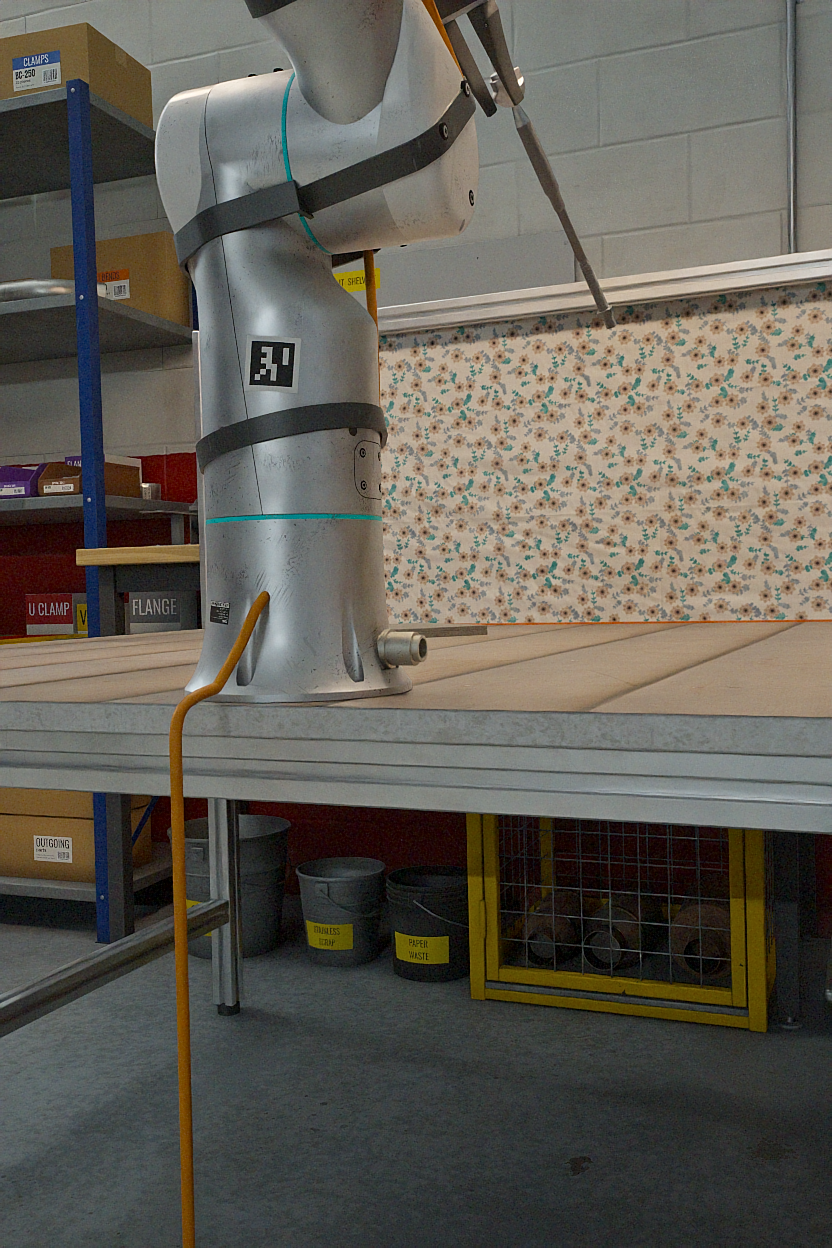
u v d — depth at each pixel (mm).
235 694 771
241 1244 1475
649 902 2448
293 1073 1979
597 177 2760
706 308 1901
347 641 792
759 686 795
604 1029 2137
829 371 1831
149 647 1567
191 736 783
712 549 1911
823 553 1845
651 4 2702
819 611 1850
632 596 1965
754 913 2104
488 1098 1865
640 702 711
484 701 740
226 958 2246
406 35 732
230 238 783
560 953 2357
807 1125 1754
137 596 3142
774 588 1875
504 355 2037
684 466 1924
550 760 686
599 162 2757
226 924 2243
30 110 2749
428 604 2111
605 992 2223
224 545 795
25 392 3376
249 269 780
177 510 3018
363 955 2532
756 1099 1842
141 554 2520
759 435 1876
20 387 3381
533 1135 1739
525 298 1979
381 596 824
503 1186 1596
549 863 2775
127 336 3046
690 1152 1679
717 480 1904
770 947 2374
